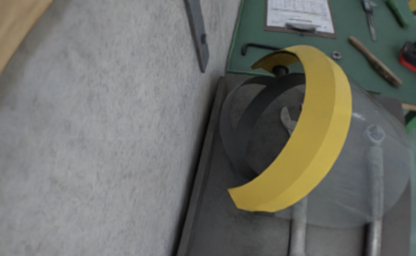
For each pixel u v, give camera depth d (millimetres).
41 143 115
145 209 262
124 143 205
